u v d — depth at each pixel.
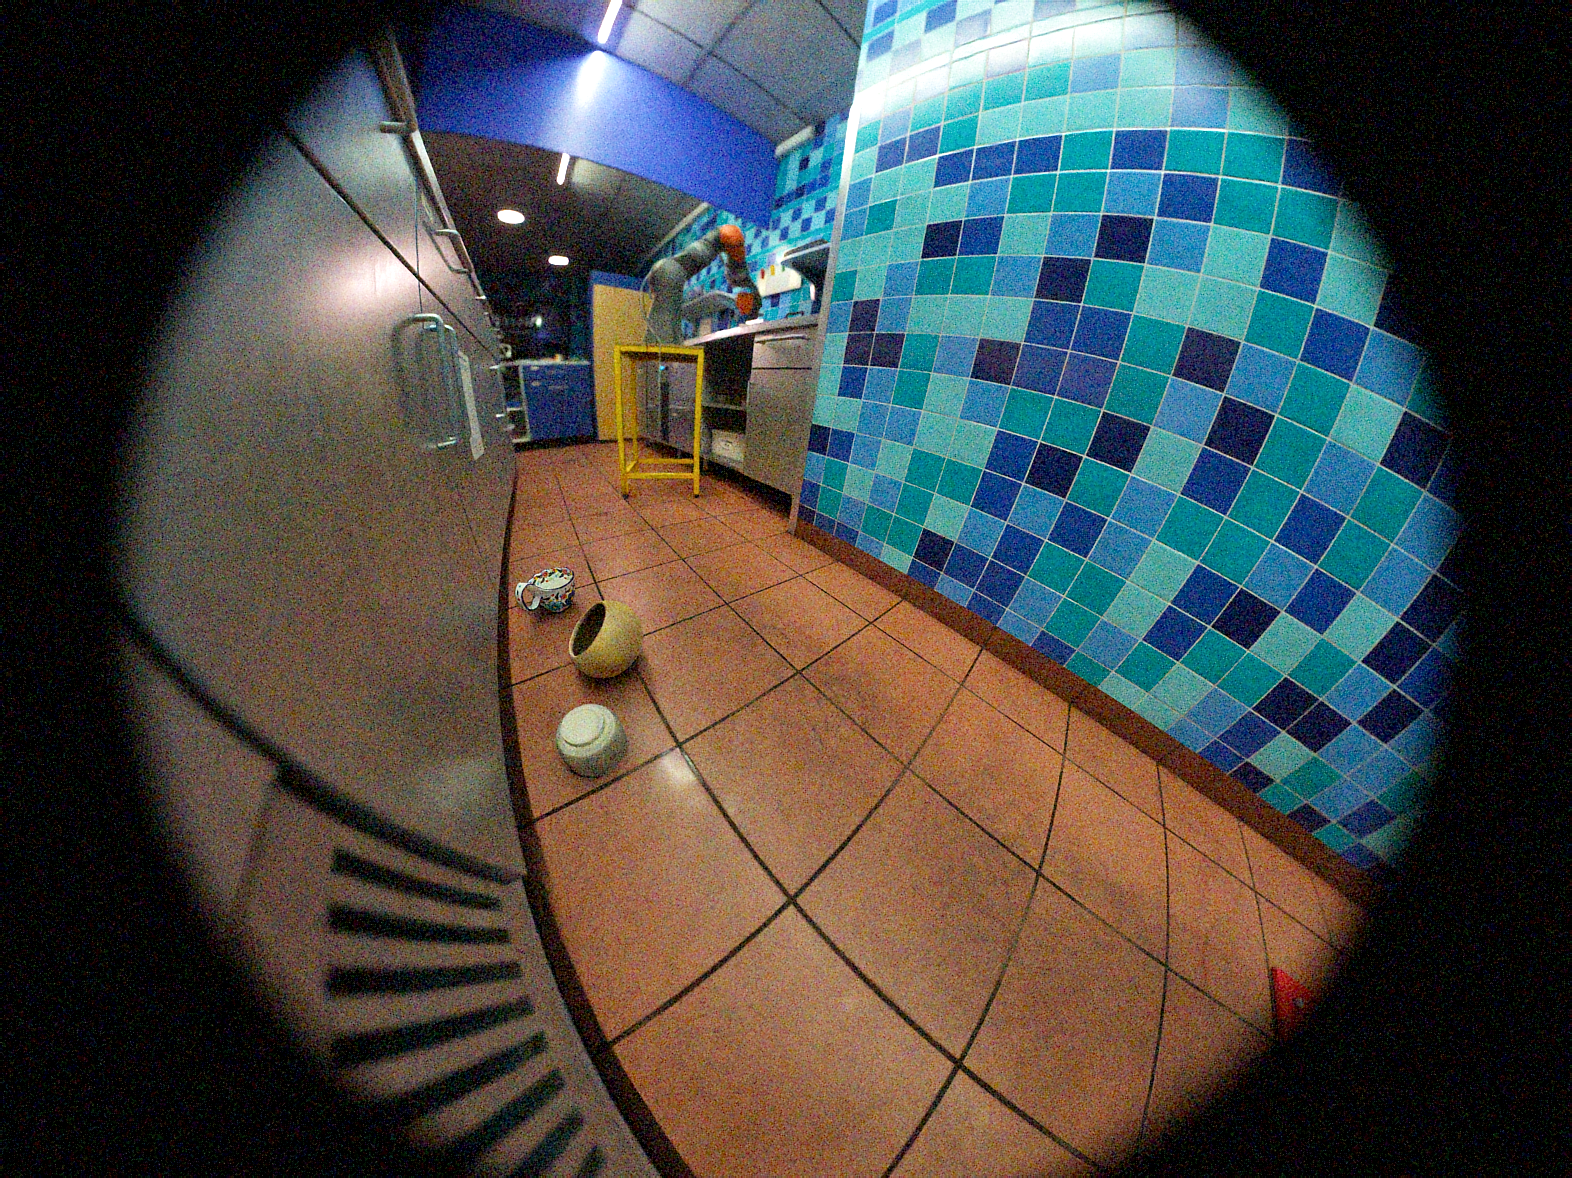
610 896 0.258
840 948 0.244
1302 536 0.187
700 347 1.168
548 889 0.241
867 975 0.216
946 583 0.837
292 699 0.054
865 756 0.494
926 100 0.327
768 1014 0.177
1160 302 0.270
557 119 0.519
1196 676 0.374
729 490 1.757
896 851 0.354
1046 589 0.624
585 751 0.365
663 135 0.807
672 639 0.682
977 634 0.797
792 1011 0.181
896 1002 0.187
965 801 0.421
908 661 0.720
